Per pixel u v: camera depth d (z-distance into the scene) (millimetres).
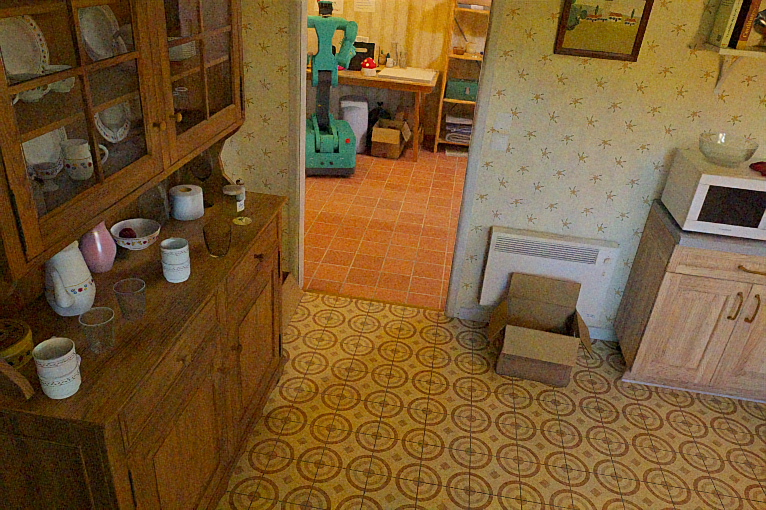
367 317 3242
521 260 2979
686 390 2885
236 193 2100
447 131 5987
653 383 2898
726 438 2612
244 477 2221
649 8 2436
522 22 2559
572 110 2697
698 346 2694
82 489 1343
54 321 1497
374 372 2828
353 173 5123
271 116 2932
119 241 1808
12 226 1079
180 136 1697
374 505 2155
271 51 2783
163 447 1552
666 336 2698
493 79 2688
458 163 5744
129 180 1452
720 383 2764
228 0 1900
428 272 3749
